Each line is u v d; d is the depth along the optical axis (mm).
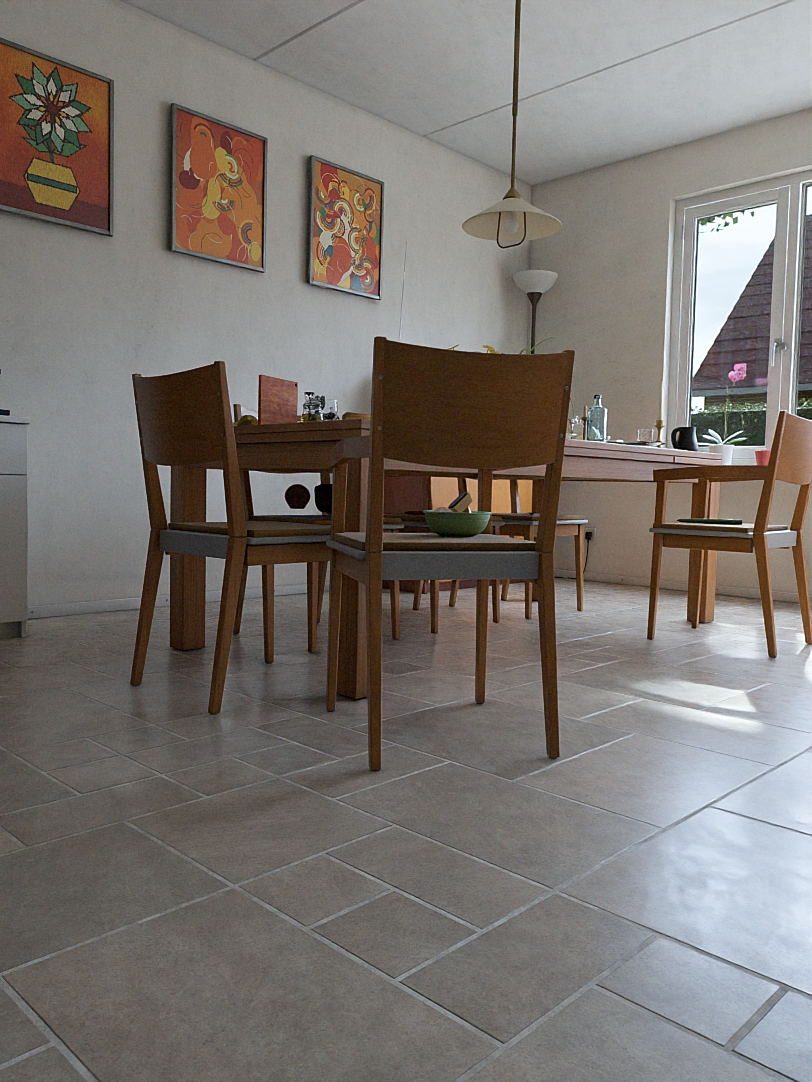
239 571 2173
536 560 1893
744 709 2324
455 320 5337
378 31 3880
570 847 1400
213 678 2150
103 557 3772
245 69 4146
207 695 2343
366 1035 909
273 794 1608
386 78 4326
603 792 1659
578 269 5568
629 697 2429
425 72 4254
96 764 1755
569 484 5662
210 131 3990
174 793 1602
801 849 1413
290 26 3855
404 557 1810
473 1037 910
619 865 1337
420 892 1233
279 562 2268
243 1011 946
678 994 997
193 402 2151
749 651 3182
